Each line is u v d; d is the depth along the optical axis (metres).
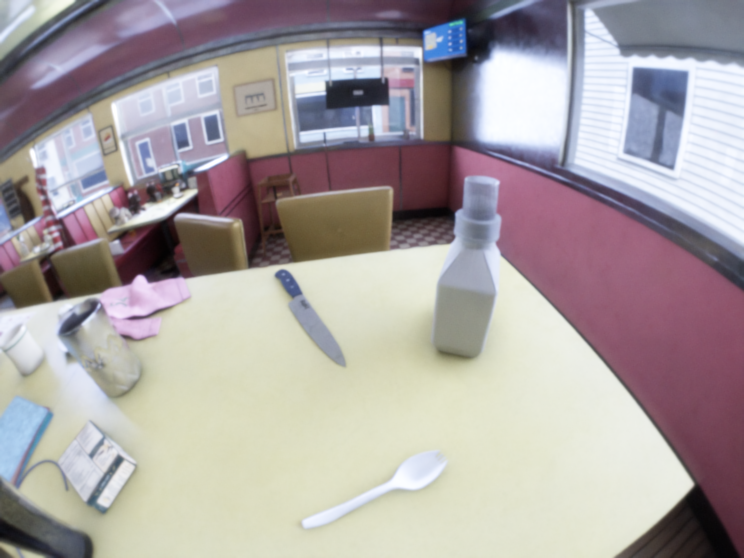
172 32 1.656
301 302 0.521
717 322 0.610
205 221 0.859
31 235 1.919
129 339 0.432
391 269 0.616
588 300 1.400
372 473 0.262
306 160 2.823
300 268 0.637
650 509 0.160
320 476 0.259
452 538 0.196
